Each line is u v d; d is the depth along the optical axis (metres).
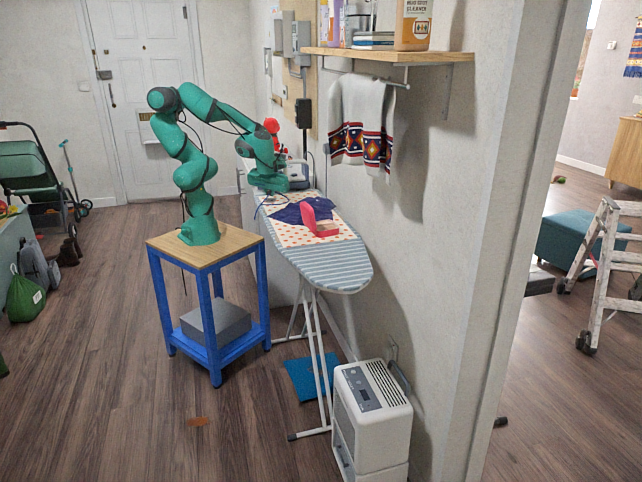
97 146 4.198
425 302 1.398
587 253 2.600
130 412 1.988
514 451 1.796
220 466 1.736
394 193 1.520
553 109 0.933
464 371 1.229
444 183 1.201
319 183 2.457
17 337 2.492
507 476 1.693
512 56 0.874
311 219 1.603
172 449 1.808
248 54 4.246
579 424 1.920
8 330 2.553
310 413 1.981
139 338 2.481
